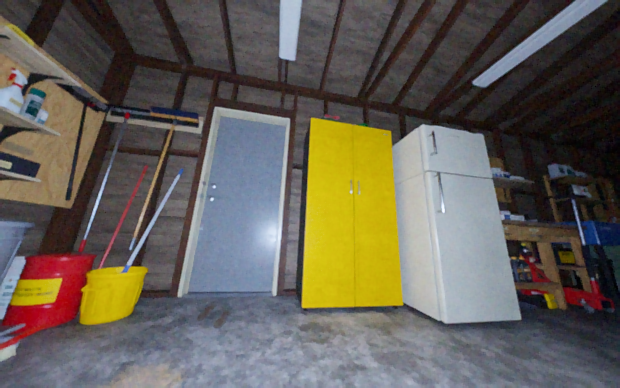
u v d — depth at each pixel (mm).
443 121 2924
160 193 1911
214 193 2029
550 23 1628
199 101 2224
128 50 2154
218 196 2027
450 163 1598
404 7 1827
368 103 2624
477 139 1732
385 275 1619
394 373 819
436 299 1357
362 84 2618
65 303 1124
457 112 3051
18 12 1296
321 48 2240
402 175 1854
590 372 885
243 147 2212
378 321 1343
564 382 810
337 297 1498
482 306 1345
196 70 2214
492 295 1382
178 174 1934
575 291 1942
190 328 1127
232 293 1817
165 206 1893
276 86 2387
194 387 697
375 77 2429
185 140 2085
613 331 1351
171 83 2207
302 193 1994
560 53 2320
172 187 1834
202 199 1950
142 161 1947
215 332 1094
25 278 1050
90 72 1799
